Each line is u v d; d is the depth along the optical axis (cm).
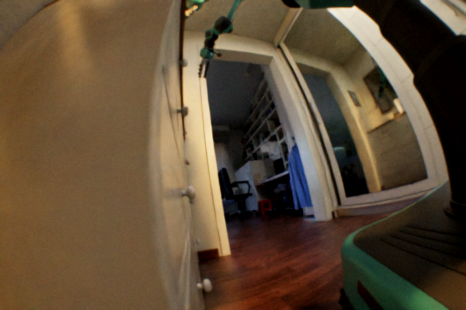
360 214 102.8
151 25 11.3
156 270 5.9
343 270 20.0
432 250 6.5
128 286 5.1
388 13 12.7
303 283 43.5
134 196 6.8
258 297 41.4
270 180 271.2
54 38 7.8
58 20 8.7
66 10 9.7
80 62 8.1
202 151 116.0
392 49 61.2
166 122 15.3
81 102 7.3
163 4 13.3
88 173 6.4
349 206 111.7
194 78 137.5
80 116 7.1
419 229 12.4
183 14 33.4
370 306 8.6
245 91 404.6
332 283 37.1
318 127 155.9
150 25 11.3
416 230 12.9
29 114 5.4
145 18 11.6
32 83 5.9
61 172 5.7
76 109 7.1
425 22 6.8
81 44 8.6
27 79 5.6
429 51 8.7
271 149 379.1
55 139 6.1
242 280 56.4
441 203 13.0
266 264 69.2
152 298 5.2
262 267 66.6
